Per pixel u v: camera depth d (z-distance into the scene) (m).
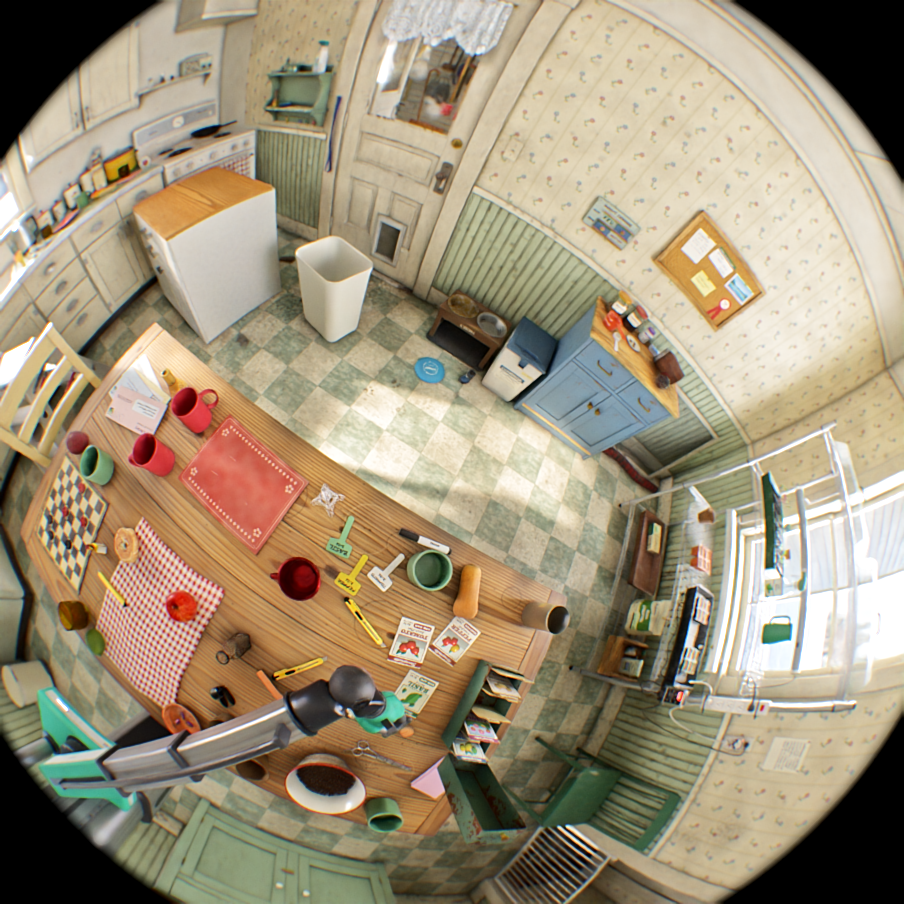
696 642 1.027
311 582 0.577
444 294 1.888
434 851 0.660
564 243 1.239
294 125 1.028
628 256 1.129
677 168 0.636
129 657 0.318
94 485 0.418
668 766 0.653
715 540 1.400
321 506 0.647
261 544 0.566
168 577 0.451
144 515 0.471
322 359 1.590
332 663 0.526
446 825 0.792
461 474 1.626
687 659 0.906
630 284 1.242
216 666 0.423
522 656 0.663
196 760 0.173
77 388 0.480
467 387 1.844
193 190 0.808
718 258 0.831
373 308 1.835
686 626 0.995
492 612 0.685
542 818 0.643
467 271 1.670
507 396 1.859
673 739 0.771
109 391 0.495
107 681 0.508
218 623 0.467
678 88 0.306
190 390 0.540
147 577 0.425
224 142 0.907
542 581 1.556
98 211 0.482
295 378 1.498
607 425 1.612
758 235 0.601
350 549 0.634
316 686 0.328
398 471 1.517
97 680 0.468
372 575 0.629
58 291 0.499
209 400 0.625
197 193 0.808
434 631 0.626
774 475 1.129
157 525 0.480
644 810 0.506
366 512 0.678
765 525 0.829
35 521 0.263
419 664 0.584
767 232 0.554
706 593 1.107
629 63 0.320
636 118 0.545
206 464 0.573
